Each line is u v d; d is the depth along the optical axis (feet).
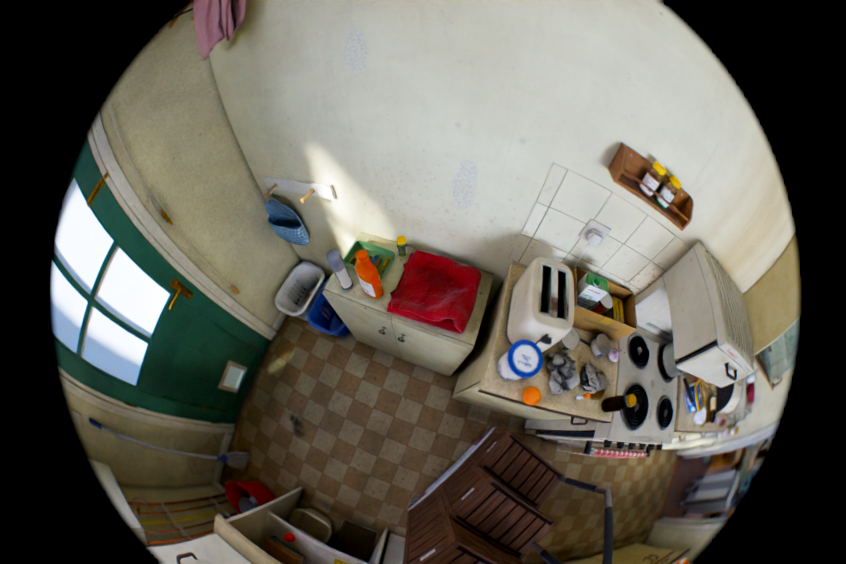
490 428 4.487
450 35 1.020
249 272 4.050
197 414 2.928
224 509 2.323
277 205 3.483
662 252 1.725
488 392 2.256
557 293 2.096
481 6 0.709
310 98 1.792
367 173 2.627
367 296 3.185
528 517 2.158
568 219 2.120
